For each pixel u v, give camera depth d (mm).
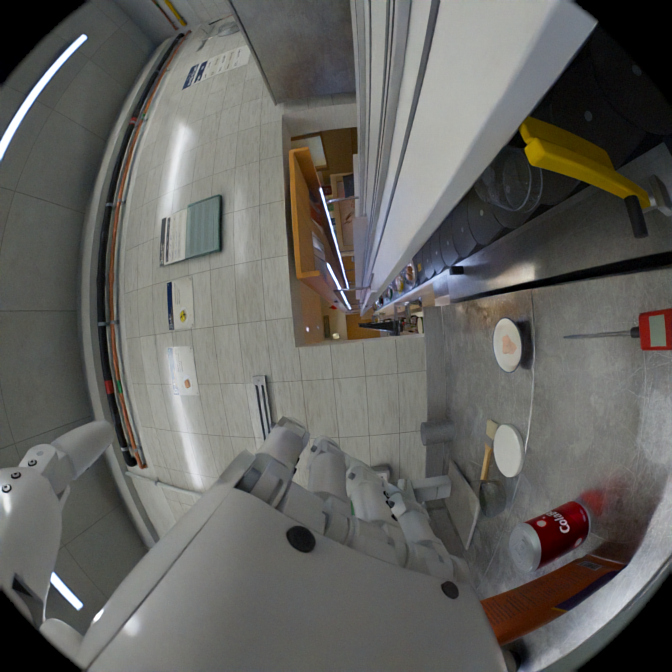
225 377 803
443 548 57
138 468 901
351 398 759
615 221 120
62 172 611
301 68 522
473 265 516
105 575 548
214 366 806
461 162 128
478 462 459
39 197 511
